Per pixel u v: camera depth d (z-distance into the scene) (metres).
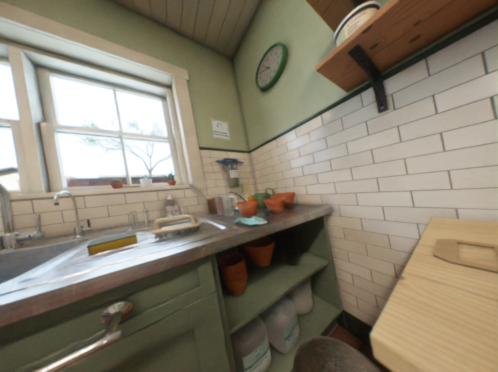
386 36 0.349
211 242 0.343
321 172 0.694
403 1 0.283
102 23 0.752
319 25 0.607
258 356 0.479
